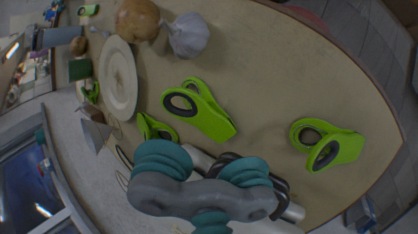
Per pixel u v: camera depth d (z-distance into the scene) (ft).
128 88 0.890
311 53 0.384
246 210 0.166
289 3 1.886
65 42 0.966
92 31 0.985
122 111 0.962
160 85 0.754
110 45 0.813
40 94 1.368
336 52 0.332
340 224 1.682
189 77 0.624
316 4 1.612
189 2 0.518
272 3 0.380
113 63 0.907
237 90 0.565
